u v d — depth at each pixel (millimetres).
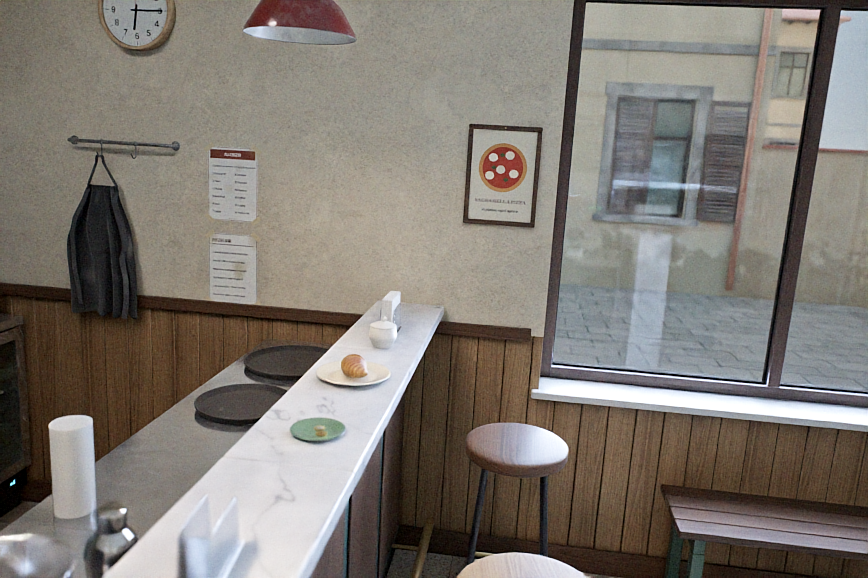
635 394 2792
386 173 2702
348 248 2780
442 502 2938
